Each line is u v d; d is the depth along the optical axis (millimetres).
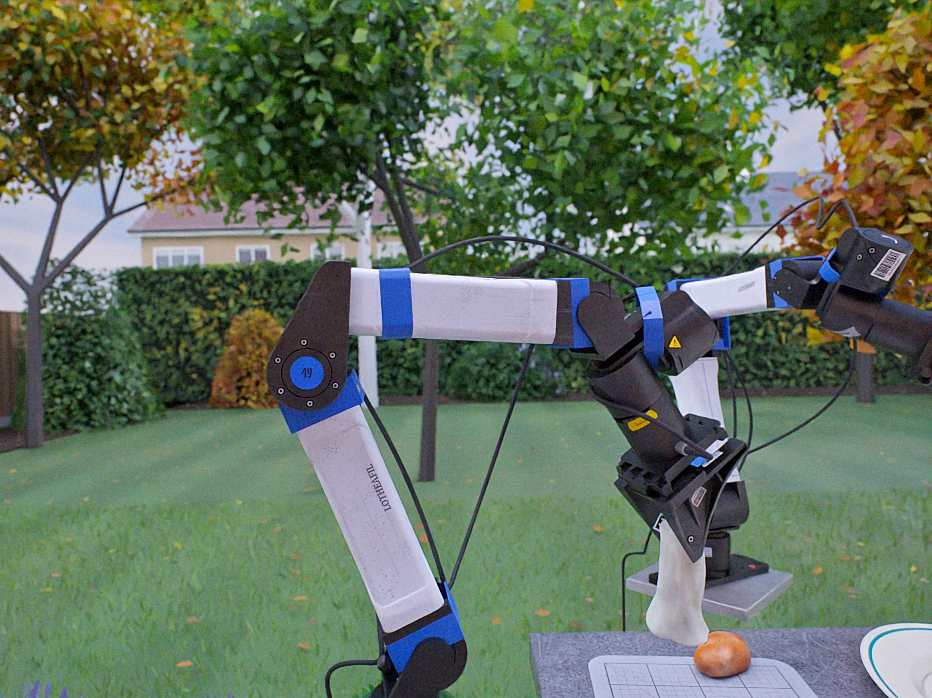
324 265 536
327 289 537
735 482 1021
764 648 851
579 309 585
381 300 562
